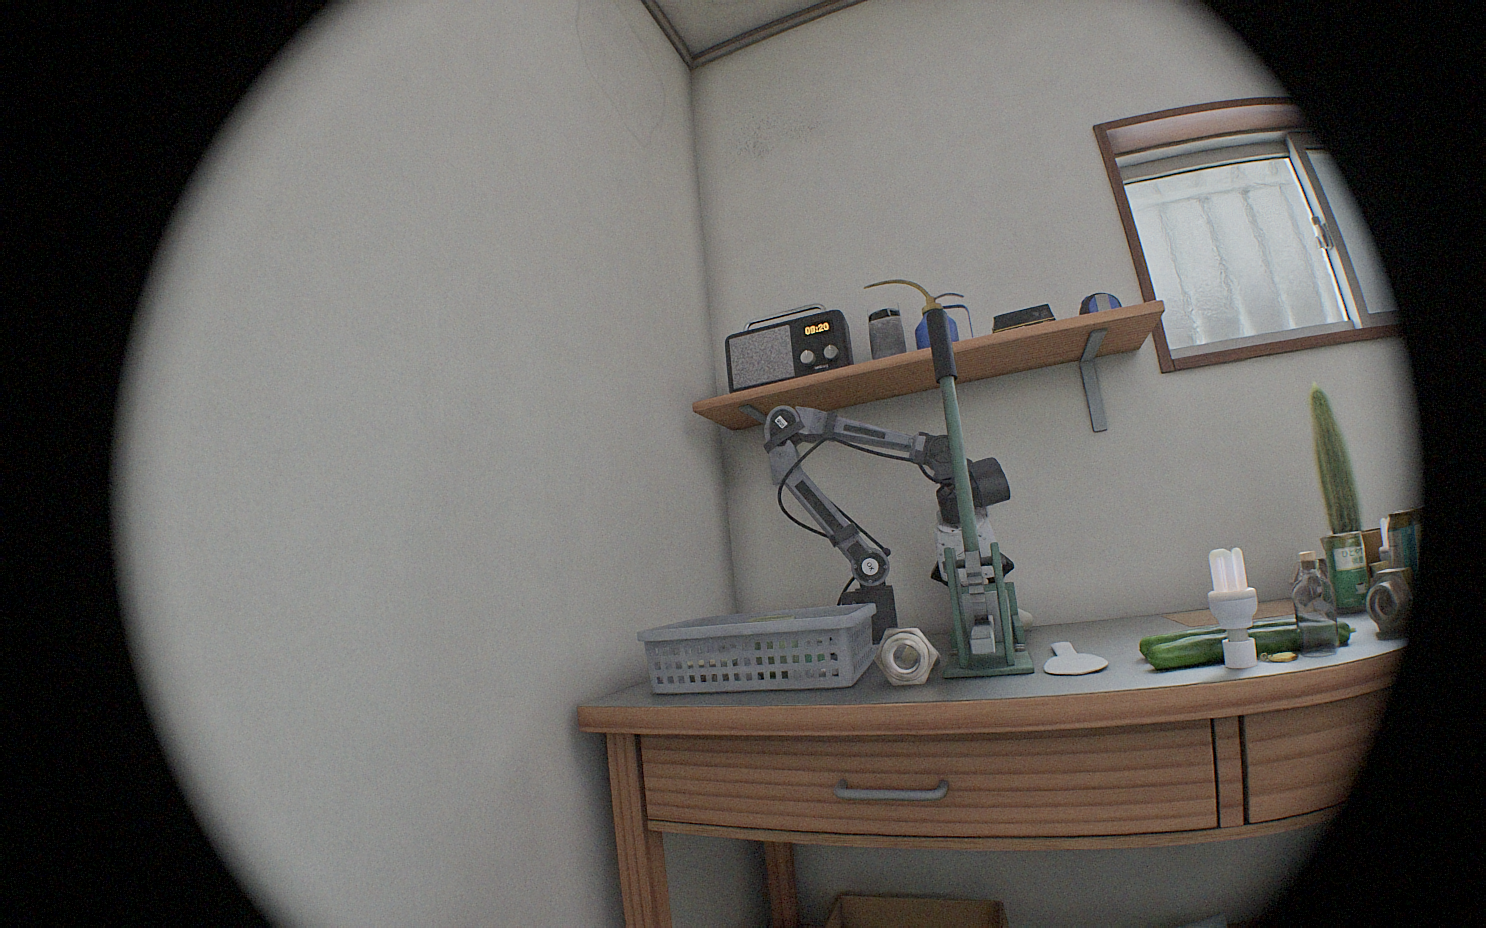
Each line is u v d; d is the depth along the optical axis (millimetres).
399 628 532
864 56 1278
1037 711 524
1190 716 474
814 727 603
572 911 668
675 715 665
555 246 846
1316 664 446
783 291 1292
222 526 396
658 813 699
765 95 1369
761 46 1392
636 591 916
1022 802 549
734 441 1300
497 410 697
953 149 1176
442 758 550
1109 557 995
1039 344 944
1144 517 979
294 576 446
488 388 688
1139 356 1006
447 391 629
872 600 913
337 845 431
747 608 1246
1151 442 986
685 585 1063
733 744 671
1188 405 967
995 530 1074
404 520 557
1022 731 558
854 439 969
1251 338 1032
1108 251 1042
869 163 1246
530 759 658
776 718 619
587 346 889
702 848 973
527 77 821
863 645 759
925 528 1123
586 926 683
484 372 685
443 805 539
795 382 1052
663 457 1057
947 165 1178
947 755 582
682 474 1115
